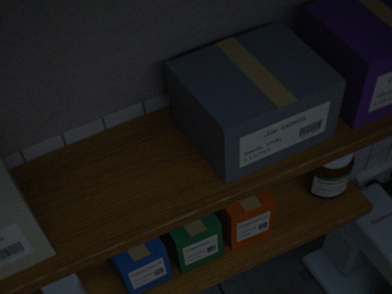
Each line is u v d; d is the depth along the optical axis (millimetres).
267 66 830
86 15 752
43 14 718
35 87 818
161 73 915
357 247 1444
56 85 834
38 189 908
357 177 1581
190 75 827
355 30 837
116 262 1004
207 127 828
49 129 904
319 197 1215
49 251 831
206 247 1089
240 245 1156
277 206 1209
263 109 789
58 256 846
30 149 922
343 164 1105
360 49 815
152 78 915
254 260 1149
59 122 901
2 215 712
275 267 1674
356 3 869
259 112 786
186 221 885
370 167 1583
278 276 1660
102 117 940
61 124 907
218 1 837
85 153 939
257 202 1052
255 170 902
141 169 918
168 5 801
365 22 845
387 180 1652
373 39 826
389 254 1317
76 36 775
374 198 1394
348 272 1580
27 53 760
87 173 919
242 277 1663
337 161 1096
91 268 1156
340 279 1608
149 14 800
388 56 806
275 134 843
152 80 919
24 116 855
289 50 846
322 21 849
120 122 969
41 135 907
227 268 1143
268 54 843
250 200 1055
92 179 912
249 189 892
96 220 874
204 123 830
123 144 945
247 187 892
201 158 923
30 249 803
